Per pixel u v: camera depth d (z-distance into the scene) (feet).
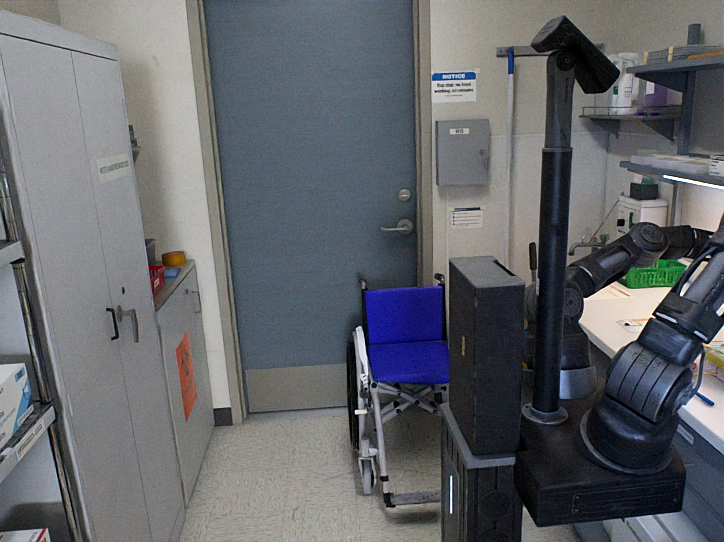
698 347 3.006
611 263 4.540
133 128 8.906
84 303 5.109
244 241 9.785
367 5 8.941
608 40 9.049
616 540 5.689
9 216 4.013
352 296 10.176
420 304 9.076
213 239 9.409
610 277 4.697
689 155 7.089
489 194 9.564
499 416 3.530
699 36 6.897
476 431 3.543
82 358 4.999
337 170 9.579
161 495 6.953
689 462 4.586
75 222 5.021
